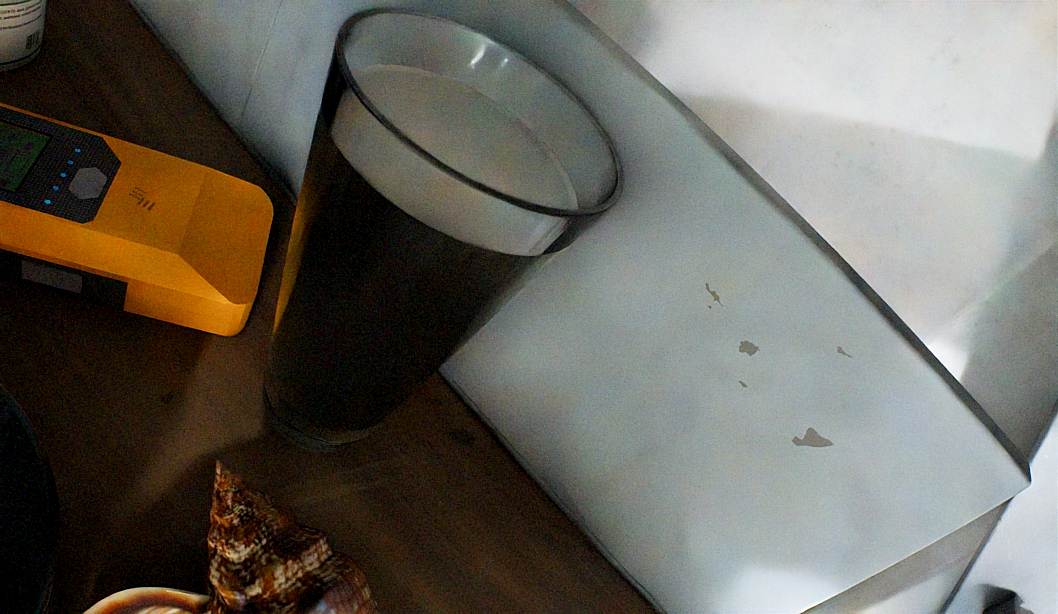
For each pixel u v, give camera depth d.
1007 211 0.378
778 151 0.448
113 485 0.194
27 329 0.208
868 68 0.398
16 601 0.125
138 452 0.206
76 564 0.173
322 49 0.283
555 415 0.277
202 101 0.334
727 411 0.233
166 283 0.227
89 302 0.228
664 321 0.236
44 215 0.206
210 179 0.262
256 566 0.163
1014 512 0.355
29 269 0.210
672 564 0.269
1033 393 0.400
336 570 0.172
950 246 0.404
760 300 0.214
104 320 0.228
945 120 0.382
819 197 0.443
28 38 0.270
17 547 0.131
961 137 0.380
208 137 0.319
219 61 0.326
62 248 0.209
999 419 0.417
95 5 0.336
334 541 0.225
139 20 0.348
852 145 0.420
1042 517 0.346
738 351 0.224
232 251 0.253
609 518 0.280
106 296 0.227
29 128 0.224
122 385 0.217
